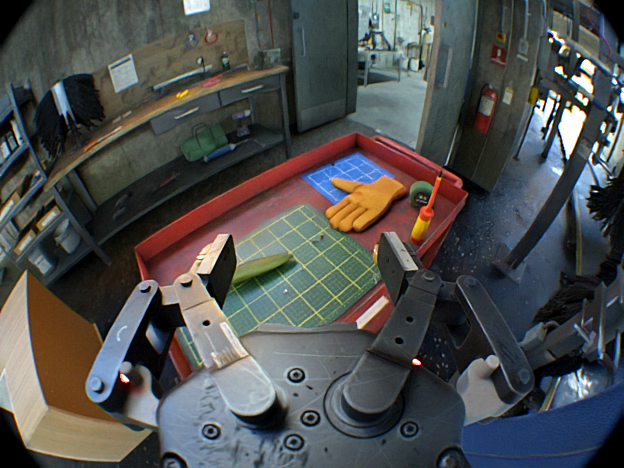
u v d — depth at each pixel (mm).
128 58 1153
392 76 4875
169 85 1584
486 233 1566
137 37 1098
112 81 1176
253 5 1537
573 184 709
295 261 537
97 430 408
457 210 588
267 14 1690
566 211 1706
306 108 2452
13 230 897
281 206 660
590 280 547
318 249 556
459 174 2075
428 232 580
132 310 68
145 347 64
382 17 4491
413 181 721
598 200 1261
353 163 784
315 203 663
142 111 1239
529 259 1362
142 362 59
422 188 591
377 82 4313
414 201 628
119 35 964
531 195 1880
